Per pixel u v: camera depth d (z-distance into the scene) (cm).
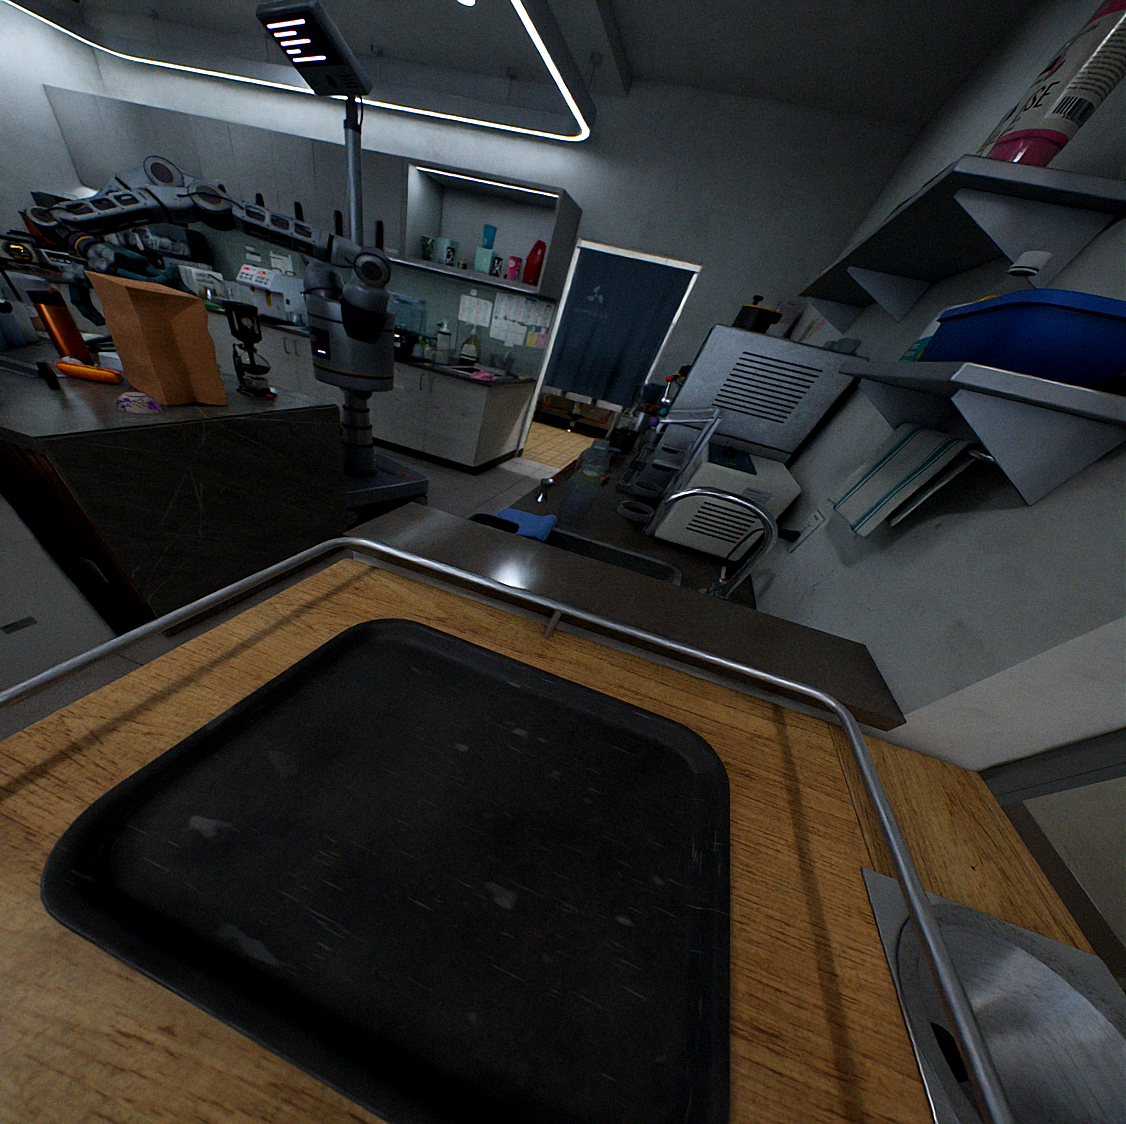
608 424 568.7
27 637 107.6
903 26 157.1
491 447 338.1
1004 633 36.6
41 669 114.6
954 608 42.8
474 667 37.7
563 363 339.2
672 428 118.1
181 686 31.5
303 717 30.2
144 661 130.7
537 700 36.1
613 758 32.7
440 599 47.2
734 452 98.4
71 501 105.7
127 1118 15.9
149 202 121.1
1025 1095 25.1
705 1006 20.4
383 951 20.5
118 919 18.6
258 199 299.3
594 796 29.7
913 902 24.1
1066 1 108.9
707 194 247.1
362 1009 18.7
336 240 143.4
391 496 233.5
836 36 168.7
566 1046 19.1
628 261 282.0
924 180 149.9
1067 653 32.4
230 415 121.8
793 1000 23.2
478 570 48.0
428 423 313.9
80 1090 16.2
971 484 49.7
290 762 27.3
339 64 121.1
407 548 48.8
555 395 565.2
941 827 35.0
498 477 343.1
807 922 26.7
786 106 217.2
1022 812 124.7
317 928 20.7
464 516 267.2
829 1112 19.8
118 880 20.6
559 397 565.3
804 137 222.1
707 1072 18.4
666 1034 20.1
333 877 22.6
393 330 182.9
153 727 28.5
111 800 22.3
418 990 19.6
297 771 26.9
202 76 284.8
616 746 33.7
